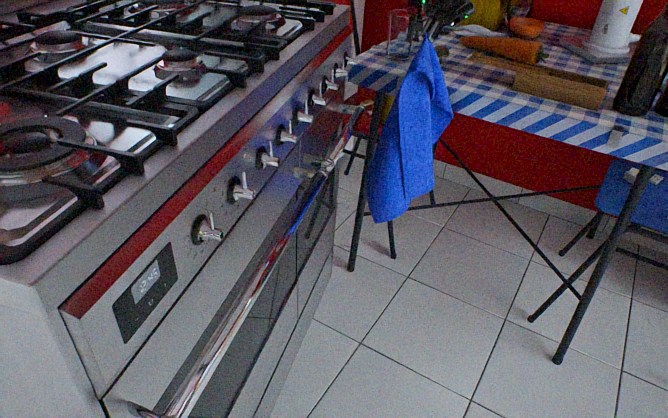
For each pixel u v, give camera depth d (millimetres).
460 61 1257
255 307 856
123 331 440
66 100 619
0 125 506
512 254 1774
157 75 694
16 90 639
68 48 745
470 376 1342
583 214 1908
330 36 928
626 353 1425
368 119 1616
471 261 1734
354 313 1514
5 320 382
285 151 778
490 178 2053
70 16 883
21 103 607
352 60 1017
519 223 1930
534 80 1072
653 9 1469
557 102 1062
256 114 662
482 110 1084
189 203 509
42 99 619
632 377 1359
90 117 583
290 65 749
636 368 1383
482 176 2069
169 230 482
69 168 468
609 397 1303
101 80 677
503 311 1543
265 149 677
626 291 1638
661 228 1189
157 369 544
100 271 407
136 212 441
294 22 953
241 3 1048
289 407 1246
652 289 1651
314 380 1313
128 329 447
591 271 1714
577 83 1026
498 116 1071
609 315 1546
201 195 532
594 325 1510
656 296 1624
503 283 1648
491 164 2021
